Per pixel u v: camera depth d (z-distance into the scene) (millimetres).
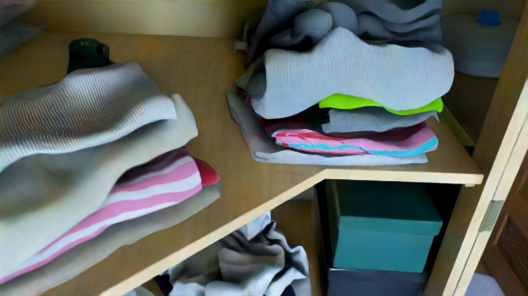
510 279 2329
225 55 961
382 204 734
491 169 587
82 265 414
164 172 457
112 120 463
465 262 685
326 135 580
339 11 580
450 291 722
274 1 579
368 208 723
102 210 415
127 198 426
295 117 637
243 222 512
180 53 959
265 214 853
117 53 941
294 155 595
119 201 421
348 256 758
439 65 550
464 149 657
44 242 372
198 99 764
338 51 513
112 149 426
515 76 538
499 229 2439
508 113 551
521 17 530
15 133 416
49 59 894
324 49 515
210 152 618
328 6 583
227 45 1020
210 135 659
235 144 640
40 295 398
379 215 709
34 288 390
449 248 707
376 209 722
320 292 872
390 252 749
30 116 469
